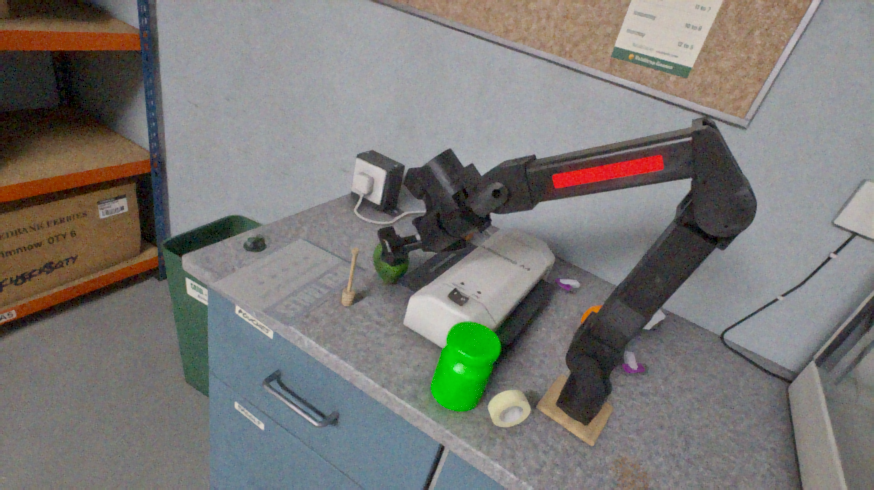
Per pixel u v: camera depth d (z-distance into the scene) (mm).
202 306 1384
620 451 683
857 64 776
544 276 977
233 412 970
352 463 822
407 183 732
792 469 739
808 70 809
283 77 1383
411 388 686
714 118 899
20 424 1401
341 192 1432
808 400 804
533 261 926
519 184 594
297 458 909
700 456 714
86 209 1667
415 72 1170
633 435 716
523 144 1100
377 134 1292
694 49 865
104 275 1805
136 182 1970
